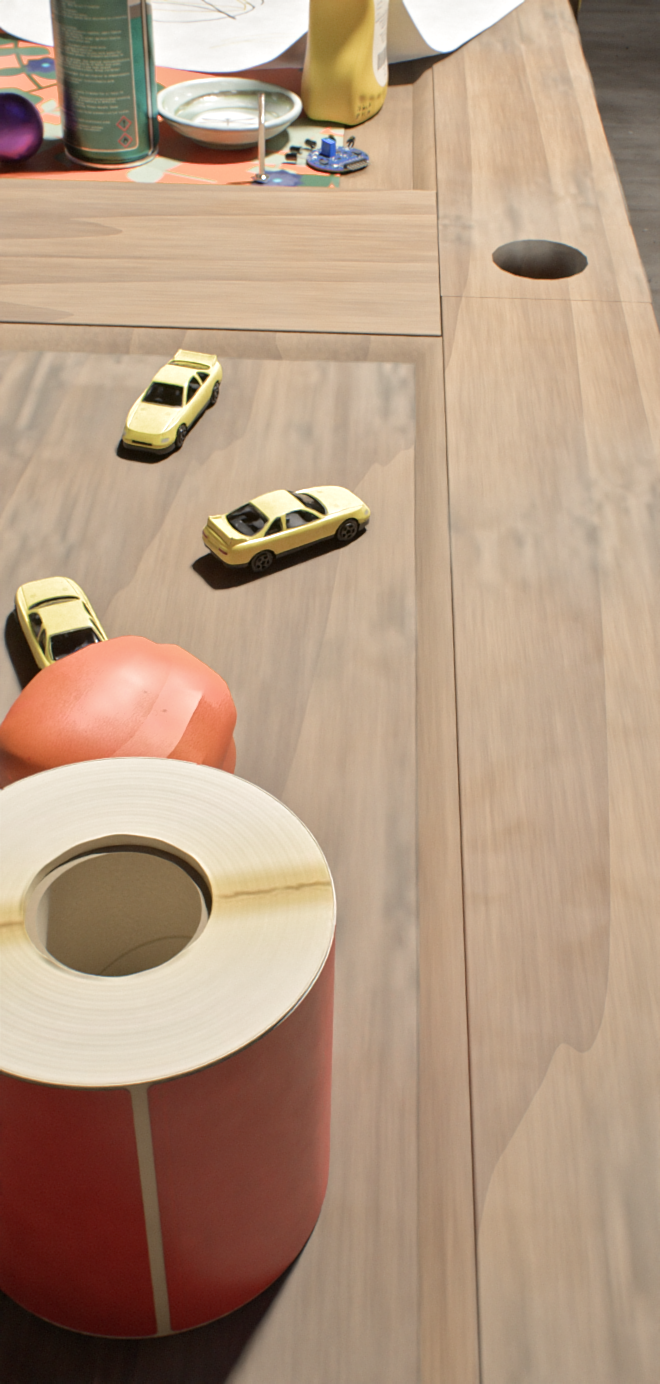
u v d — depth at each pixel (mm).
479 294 812
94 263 835
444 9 1201
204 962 336
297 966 336
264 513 626
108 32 909
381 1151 420
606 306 802
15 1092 317
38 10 1216
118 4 901
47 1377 370
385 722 558
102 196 907
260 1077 330
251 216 887
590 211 899
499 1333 370
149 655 472
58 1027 322
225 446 707
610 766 527
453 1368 367
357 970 469
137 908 379
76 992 329
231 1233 360
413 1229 402
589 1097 422
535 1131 413
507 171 946
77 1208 340
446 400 723
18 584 622
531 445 692
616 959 460
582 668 568
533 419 710
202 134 967
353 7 981
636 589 607
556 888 482
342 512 640
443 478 673
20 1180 340
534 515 647
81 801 375
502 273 832
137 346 777
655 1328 371
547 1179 402
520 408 718
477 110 1029
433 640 589
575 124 1011
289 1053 336
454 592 604
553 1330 370
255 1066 326
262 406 736
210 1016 325
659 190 2827
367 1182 412
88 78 926
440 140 985
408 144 1006
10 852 361
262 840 365
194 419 714
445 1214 400
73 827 368
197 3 1238
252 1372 372
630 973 456
